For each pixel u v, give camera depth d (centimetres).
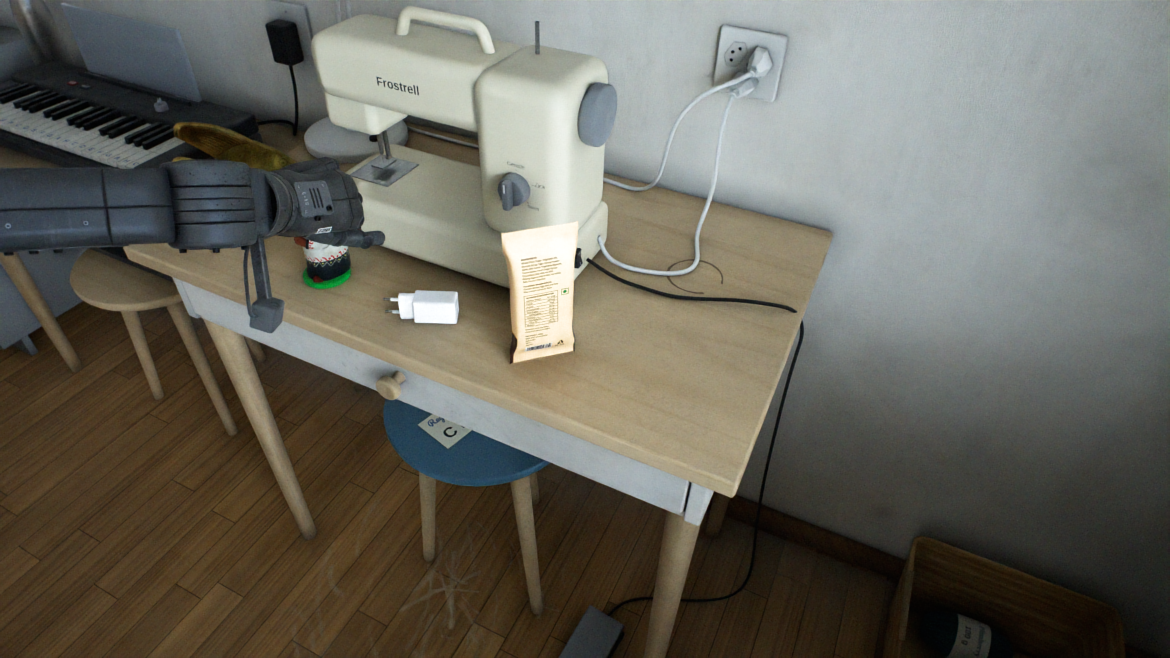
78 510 146.2
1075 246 89.3
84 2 146.3
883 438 121.7
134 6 140.2
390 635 128.7
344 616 131.1
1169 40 72.9
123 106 129.2
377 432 165.1
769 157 100.5
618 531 147.0
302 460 158.2
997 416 109.1
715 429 72.2
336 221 71.0
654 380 77.3
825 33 87.5
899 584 129.2
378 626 129.9
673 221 102.1
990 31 79.6
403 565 139.5
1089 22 75.1
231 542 142.0
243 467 156.2
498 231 85.0
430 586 136.3
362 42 79.2
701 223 97.9
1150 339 91.9
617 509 151.1
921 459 120.7
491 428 84.9
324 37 80.6
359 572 138.0
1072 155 83.4
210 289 89.4
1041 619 123.3
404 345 80.3
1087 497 110.5
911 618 133.6
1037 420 106.4
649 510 151.2
